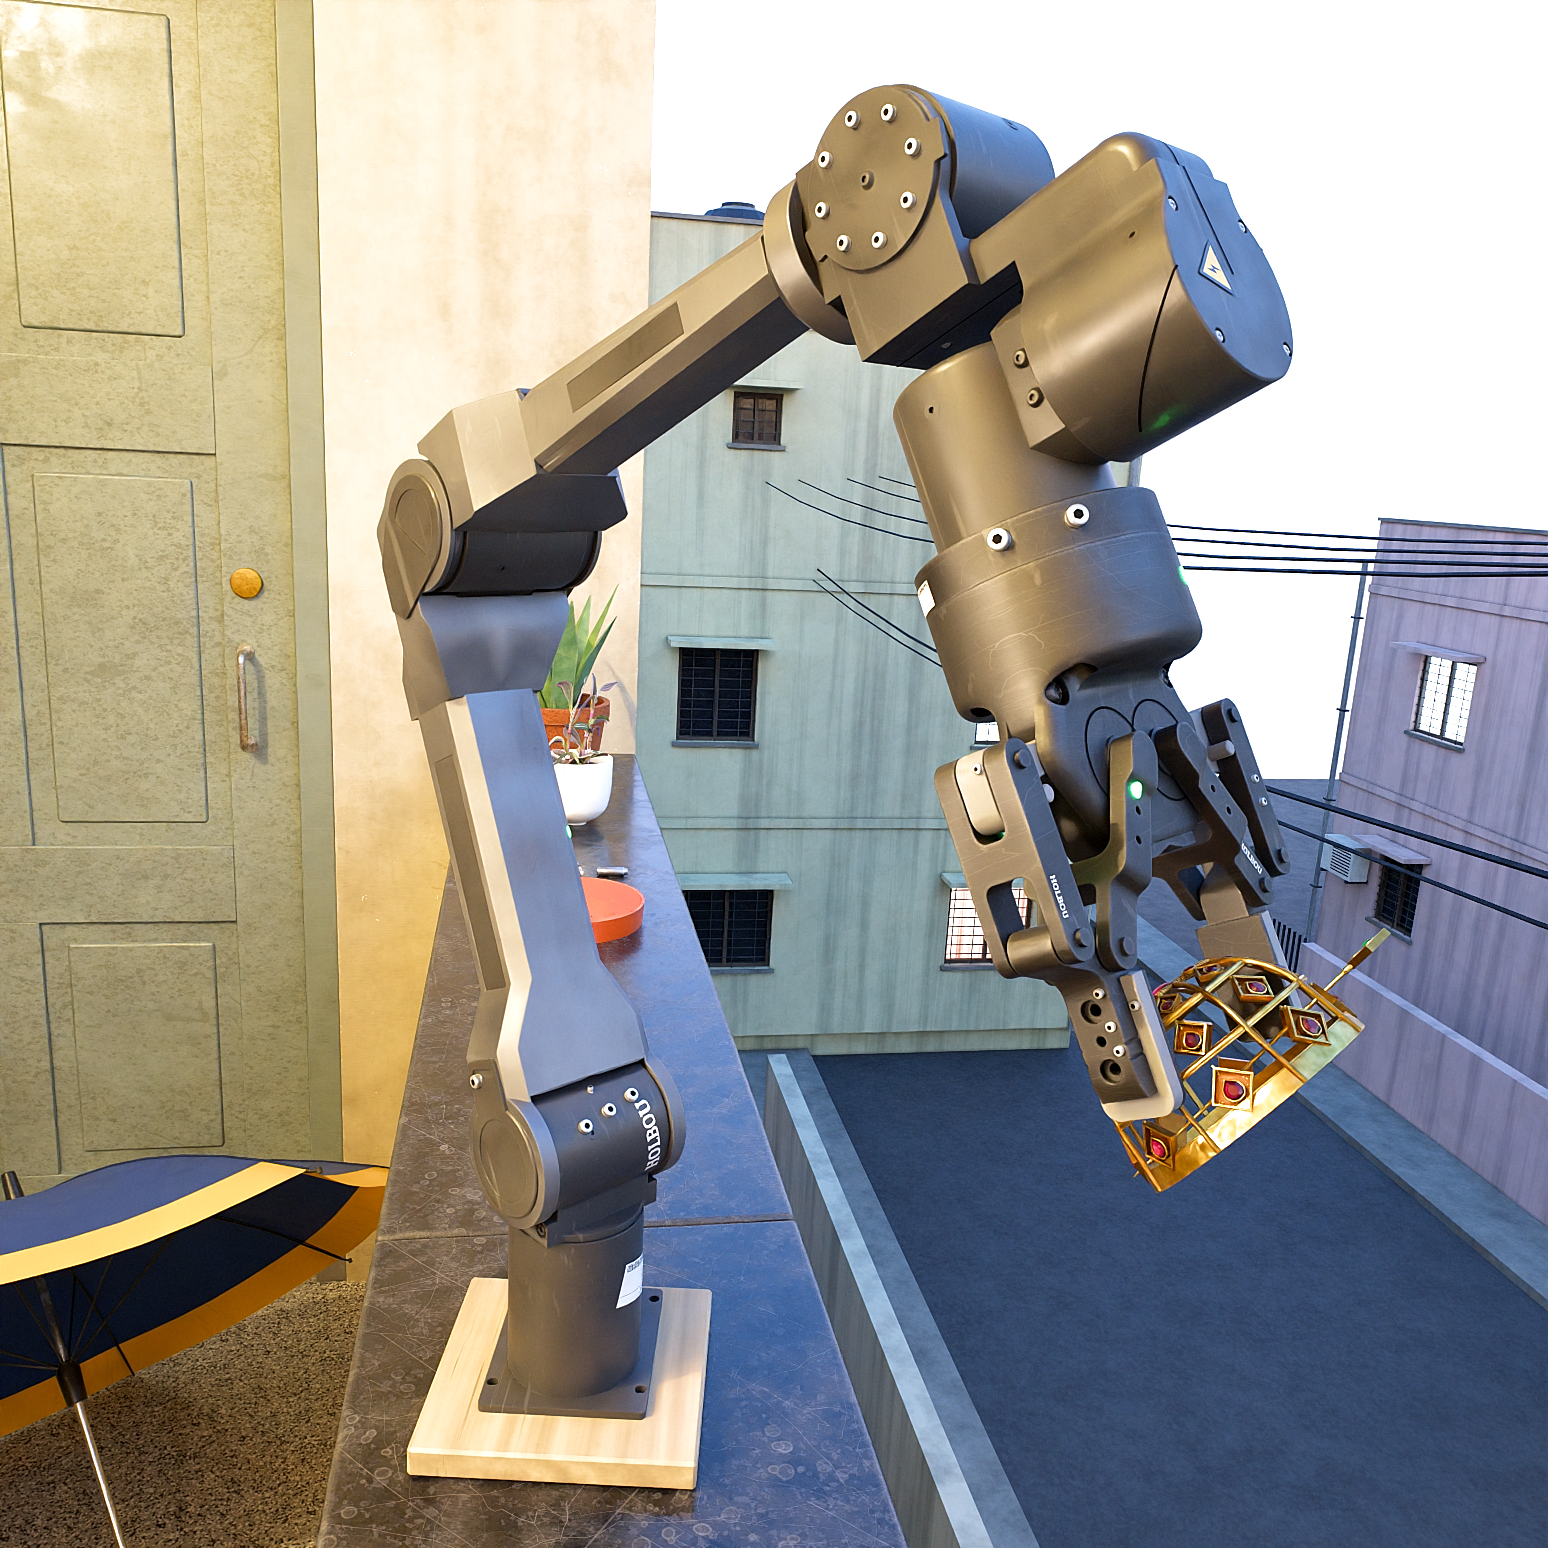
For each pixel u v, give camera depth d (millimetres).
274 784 2003
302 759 1976
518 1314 621
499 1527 567
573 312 1888
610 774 1628
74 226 1785
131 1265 1820
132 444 1858
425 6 1765
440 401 1886
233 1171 1426
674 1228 794
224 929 2051
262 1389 1931
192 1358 1988
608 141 1843
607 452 542
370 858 2025
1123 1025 345
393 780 2002
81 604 1899
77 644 1911
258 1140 2133
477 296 1861
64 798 1959
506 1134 590
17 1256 1263
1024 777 339
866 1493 597
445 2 1768
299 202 1798
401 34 1768
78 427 1842
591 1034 615
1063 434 367
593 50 1812
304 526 1898
